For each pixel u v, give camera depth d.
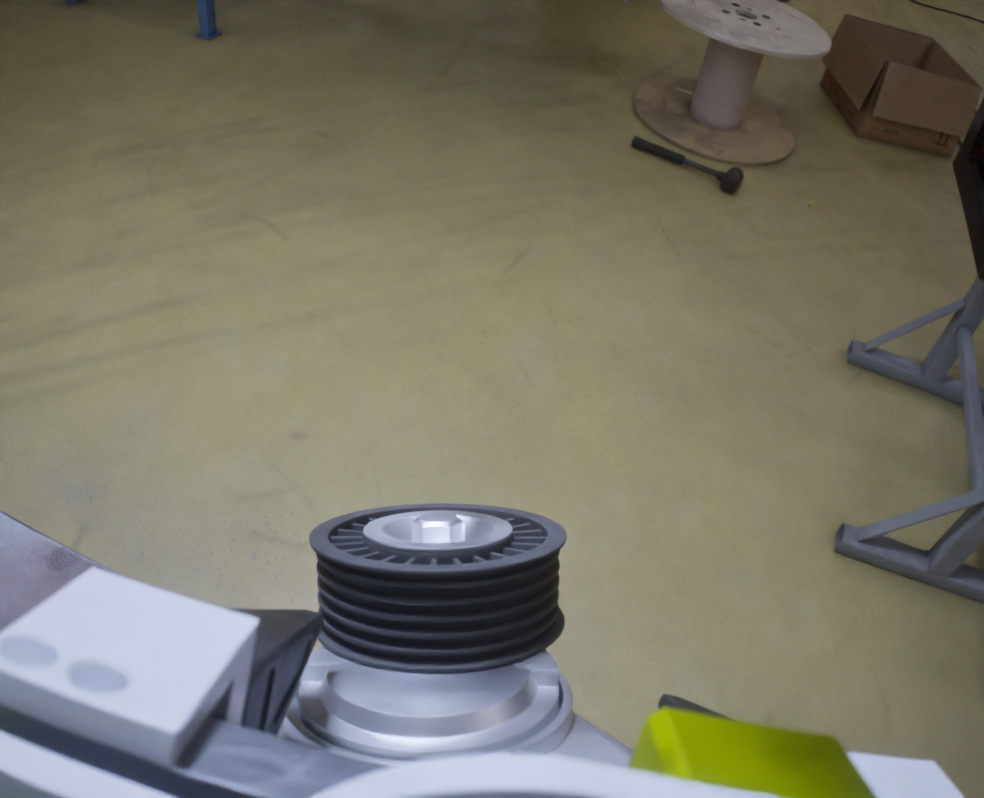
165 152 2.073
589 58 2.749
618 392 1.646
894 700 1.228
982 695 1.239
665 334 1.783
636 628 1.288
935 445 1.647
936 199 2.418
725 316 1.852
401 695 0.148
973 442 1.371
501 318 1.757
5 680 0.067
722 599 1.340
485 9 2.966
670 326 1.804
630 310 1.825
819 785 0.066
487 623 0.164
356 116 2.286
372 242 1.889
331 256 1.838
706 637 1.288
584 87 2.579
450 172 2.129
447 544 0.171
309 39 2.629
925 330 1.922
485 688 0.151
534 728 0.144
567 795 0.057
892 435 1.652
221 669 0.080
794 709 1.209
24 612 0.282
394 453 1.478
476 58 2.640
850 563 1.415
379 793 0.059
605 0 3.201
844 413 1.680
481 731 0.141
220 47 2.539
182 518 1.332
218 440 1.452
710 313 1.852
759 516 1.469
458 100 2.415
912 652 1.294
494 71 2.584
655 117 2.462
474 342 1.697
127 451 1.410
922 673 1.266
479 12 2.937
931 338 1.903
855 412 1.687
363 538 0.181
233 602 1.240
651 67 2.766
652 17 3.132
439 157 2.175
